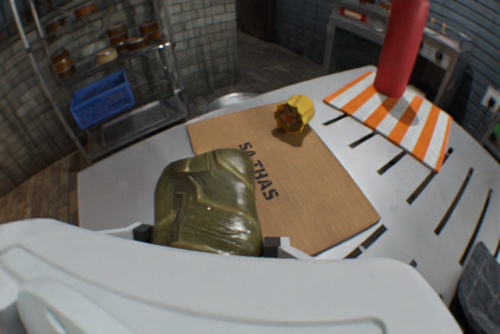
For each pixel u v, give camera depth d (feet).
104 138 4.556
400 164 0.670
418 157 0.672
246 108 0.882
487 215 0.494
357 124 0.806
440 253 0.454
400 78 0.826
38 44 2.756
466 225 0.490
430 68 3.517
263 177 0.638
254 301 0.184
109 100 4.101
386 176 0.640
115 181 0.667
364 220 0.534
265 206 0.578
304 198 0.588
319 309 0.167
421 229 0.511
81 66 3.764
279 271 0.238
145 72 4.831
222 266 0.247
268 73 6.909
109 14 3.371
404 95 0.946
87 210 0.595
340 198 0.582
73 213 3.734
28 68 2.911
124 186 0.653
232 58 5.830
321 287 0.202
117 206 0.605
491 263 0.373
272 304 0.179
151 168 0.697
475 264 0.391
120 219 0.576
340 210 0.558
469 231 0.475
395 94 0.896
